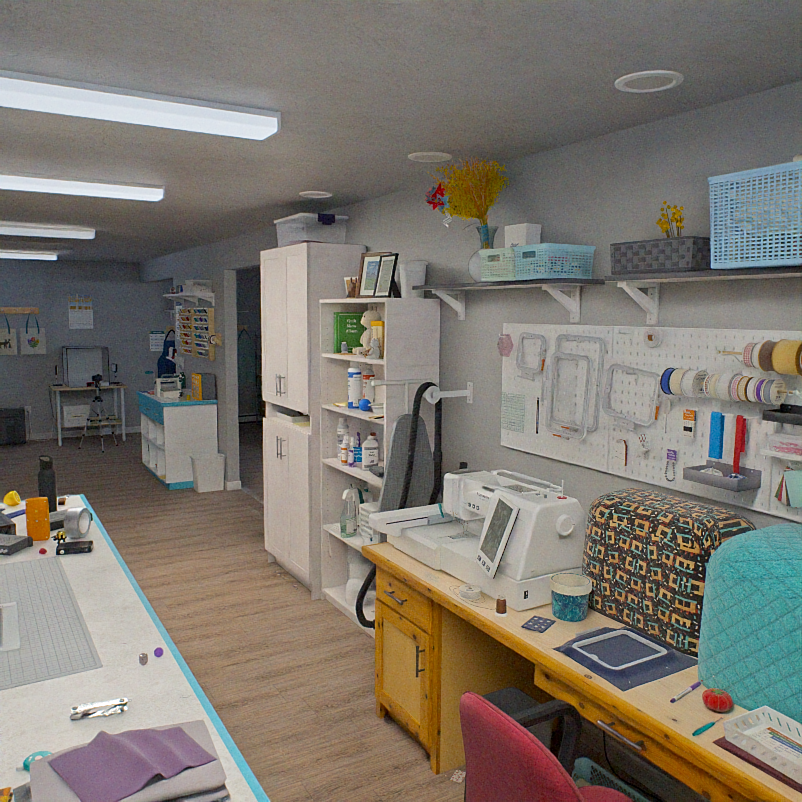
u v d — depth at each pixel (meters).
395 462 3.602
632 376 2.648
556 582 2.413
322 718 3.144
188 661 3.645
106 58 1.947
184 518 6.153
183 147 3.002
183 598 4.442
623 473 2.709
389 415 3.638
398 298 3.595
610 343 2.731
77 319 9.941
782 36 1.756
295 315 4.395
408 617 2.839
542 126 2.619
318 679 3.477
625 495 2.390
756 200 1.925
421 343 3.690
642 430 2.621
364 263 3.952
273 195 4.227
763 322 2.222
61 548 2.520
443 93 2.234
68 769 1.233
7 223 5.711
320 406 4.311
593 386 2.817
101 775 1.213
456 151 3.036
